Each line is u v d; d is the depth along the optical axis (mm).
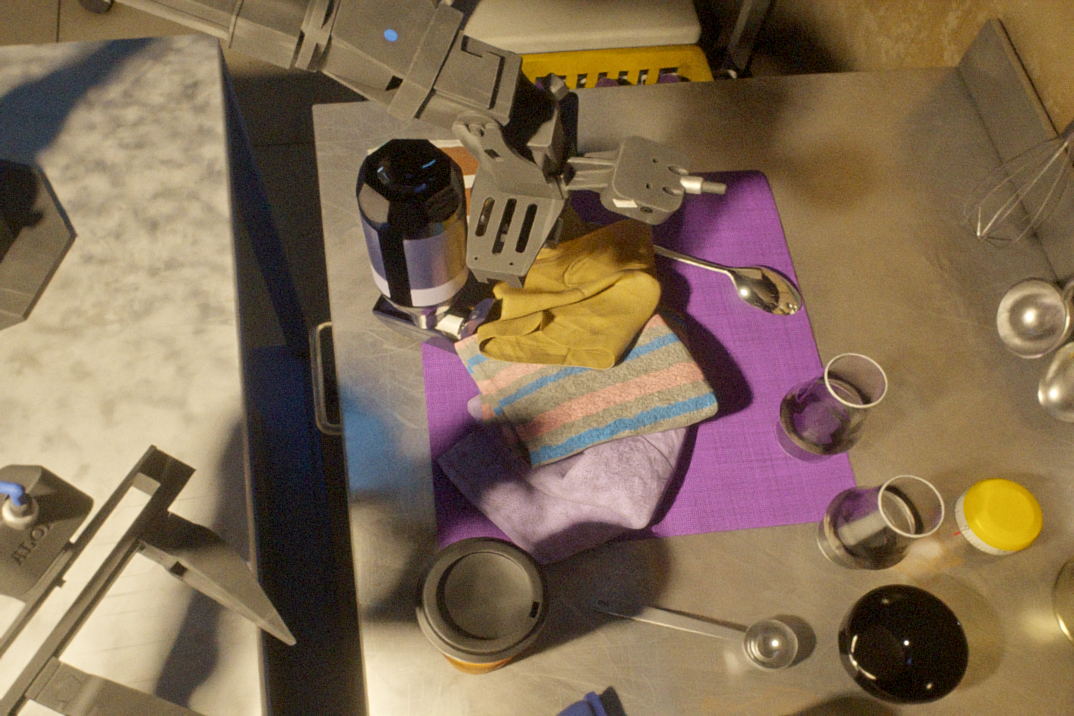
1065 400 761
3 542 355
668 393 766
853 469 837
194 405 771
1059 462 858
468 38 557
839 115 1017
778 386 864
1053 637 787
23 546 360
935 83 1050
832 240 944
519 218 658
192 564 462
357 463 800
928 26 1141
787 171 978
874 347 894
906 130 1016
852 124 1013
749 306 899
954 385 884
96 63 915
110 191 853
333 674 1336
